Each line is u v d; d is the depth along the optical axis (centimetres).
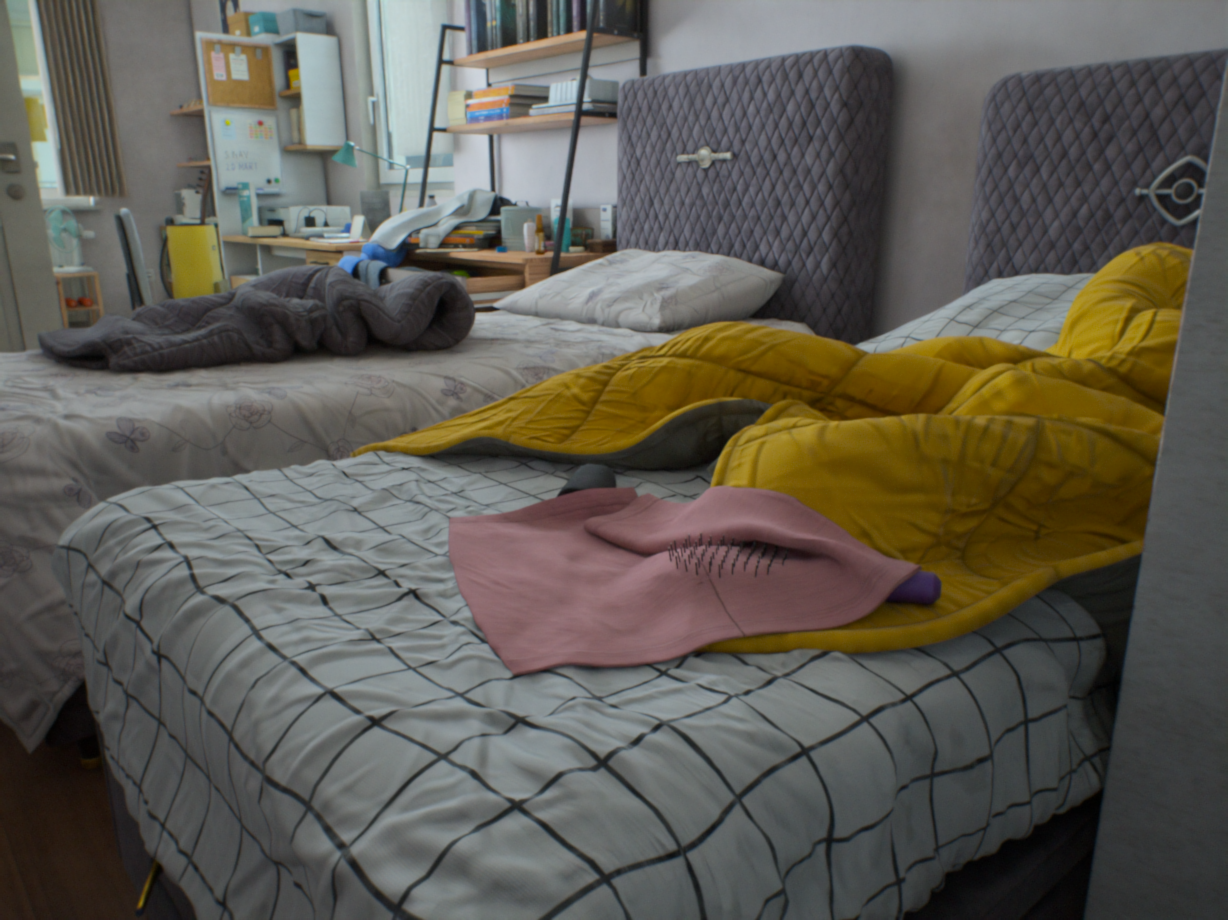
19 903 130.9
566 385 133.7
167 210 671.8
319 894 55.5
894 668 71.9
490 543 94.9
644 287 258.8
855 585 76.3
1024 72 218.9
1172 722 78.5
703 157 286.9
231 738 69.0
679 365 126.2
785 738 62.1
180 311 220.7
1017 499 88.5
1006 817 77.3
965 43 242.3
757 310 283.4
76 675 141.8
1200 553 74.5
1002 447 85.3
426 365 199.5
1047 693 77.9
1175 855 80.7
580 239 350.2
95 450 147.8
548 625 77.4
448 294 215.1
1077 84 207.0
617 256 295.0
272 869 66.8
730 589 77.9
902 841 69.1
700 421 115.6
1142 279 119.6
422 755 58.4
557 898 48.6
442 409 187.0
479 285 309.0
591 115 317.2
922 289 263.9
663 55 323.1
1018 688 76.3
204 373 189.0
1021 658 77.3
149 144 655.9
